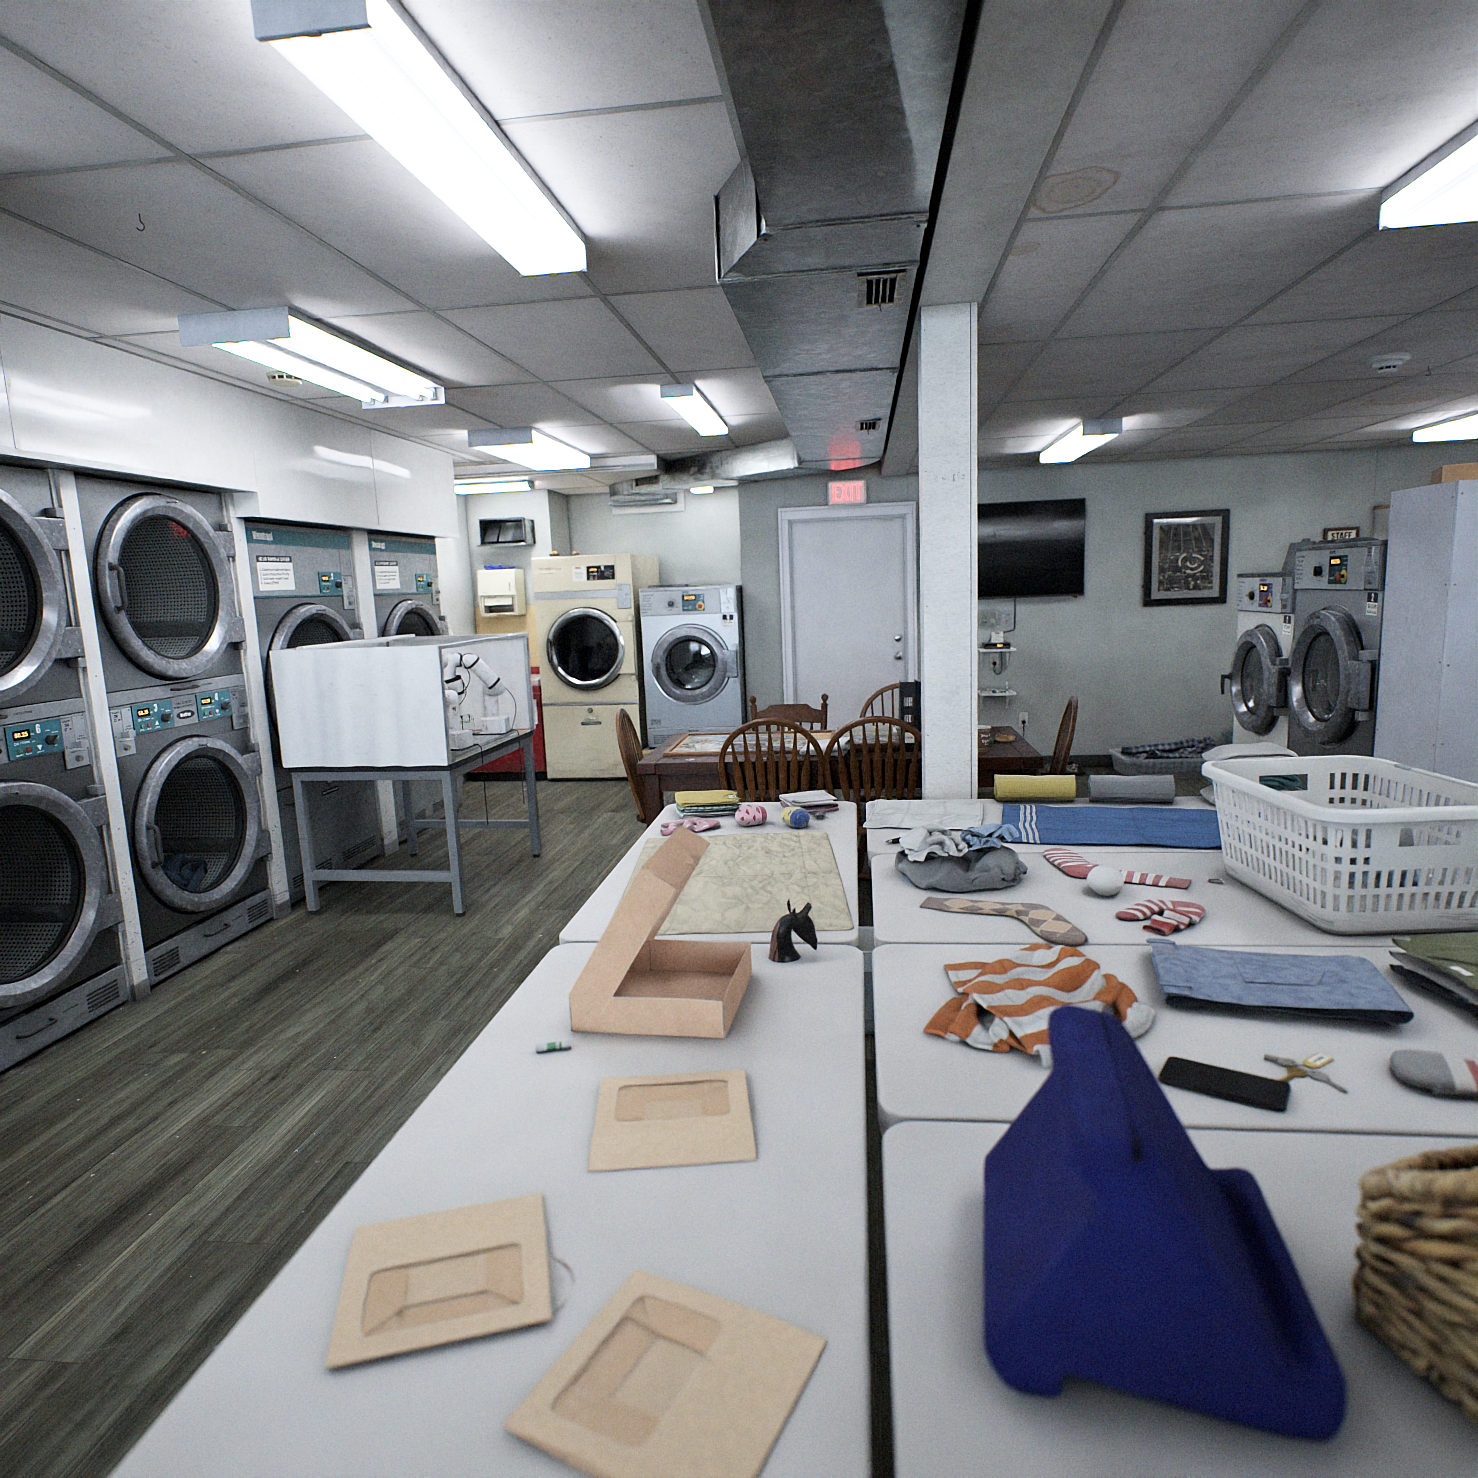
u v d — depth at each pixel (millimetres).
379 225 2547
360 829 5591
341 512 5202
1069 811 2773
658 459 7140
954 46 1429
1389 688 4130
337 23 1495
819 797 2952
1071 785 2874
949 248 2374
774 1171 1139
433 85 1725
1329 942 1755
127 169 2169
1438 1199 774
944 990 1619
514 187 2135
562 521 8541
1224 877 2147
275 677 4596
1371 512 7103
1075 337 3378
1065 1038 950
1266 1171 1100
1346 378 4343
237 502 4502
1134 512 7312
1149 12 1429
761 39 1382
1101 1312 775
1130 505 7308
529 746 5590
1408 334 3538
